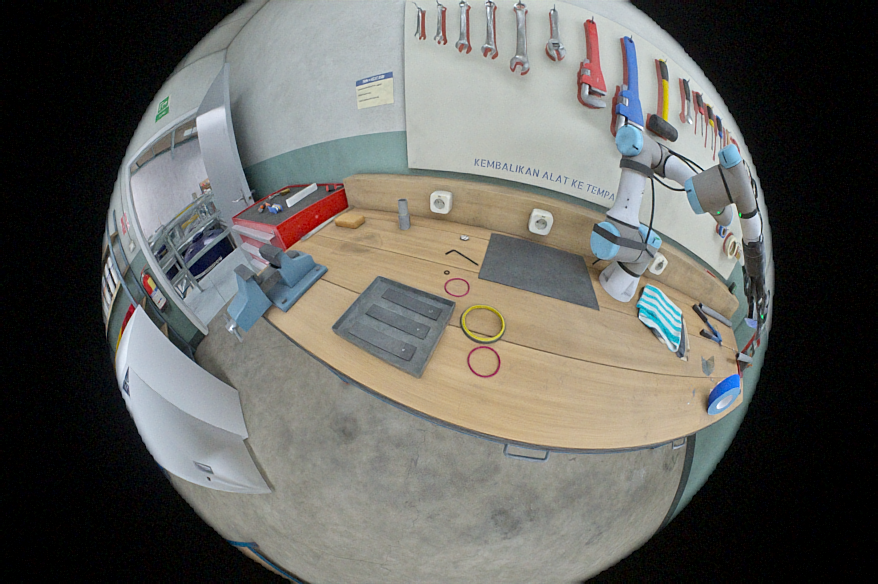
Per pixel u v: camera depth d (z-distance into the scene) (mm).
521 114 433
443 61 379
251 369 984
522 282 463
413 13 245
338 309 398
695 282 356
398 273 487
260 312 340
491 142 528
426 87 458
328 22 256
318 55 397
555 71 294
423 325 367
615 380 260
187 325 856
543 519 405
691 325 302
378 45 369
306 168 869
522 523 417
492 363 315
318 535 279
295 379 1007
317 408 896
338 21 262
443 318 383
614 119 307
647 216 428
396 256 540
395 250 561
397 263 516
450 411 257
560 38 199
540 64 297
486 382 291
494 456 748
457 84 427
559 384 276
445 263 518
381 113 576
